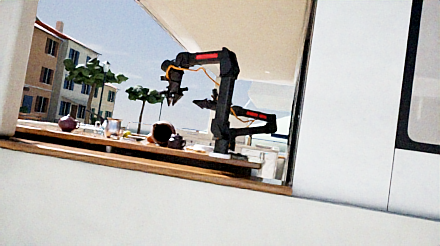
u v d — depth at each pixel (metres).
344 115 1.459
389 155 1.421
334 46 1.486
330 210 1.363
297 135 1.692
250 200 1.412
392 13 1.461
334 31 1.491
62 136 1.772
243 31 3.874
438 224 1.302
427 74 1.549
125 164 1.474
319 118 1.473
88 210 1.512
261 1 2.996
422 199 1.390
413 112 1.548
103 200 1.505
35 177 1.560
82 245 1.504
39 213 1.545
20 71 1.735
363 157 1.435
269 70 5.664
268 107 11.459
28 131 1.803
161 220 1.461
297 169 1.471
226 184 1.409
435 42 1.552
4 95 1.664
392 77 1.442
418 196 1.393
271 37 3.941
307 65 1.658
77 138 1.759
